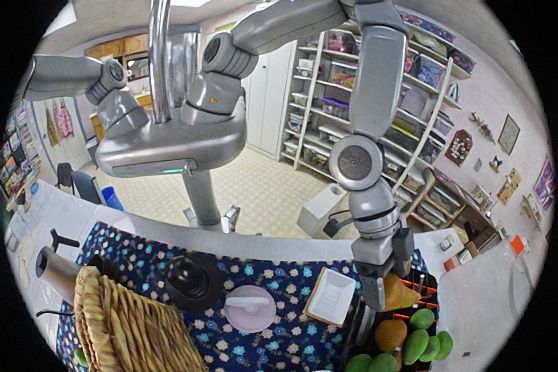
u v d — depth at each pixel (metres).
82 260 0.192
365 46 0.118
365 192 0.165
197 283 0.245
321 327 0.247
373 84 0.130
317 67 1.180
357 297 0.302
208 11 1.322
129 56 1.322
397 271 0.201
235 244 0.394
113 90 0.204
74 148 1.148
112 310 0.063
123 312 0.077
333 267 0.369
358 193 0.171
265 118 1.852
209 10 1.290
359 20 0.105
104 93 0.192
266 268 0.354
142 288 0.237
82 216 0.295
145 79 1.910
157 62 0.221
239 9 1.335
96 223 0.306
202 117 0.310
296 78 1.465
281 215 1.428
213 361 0.162
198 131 0.301
